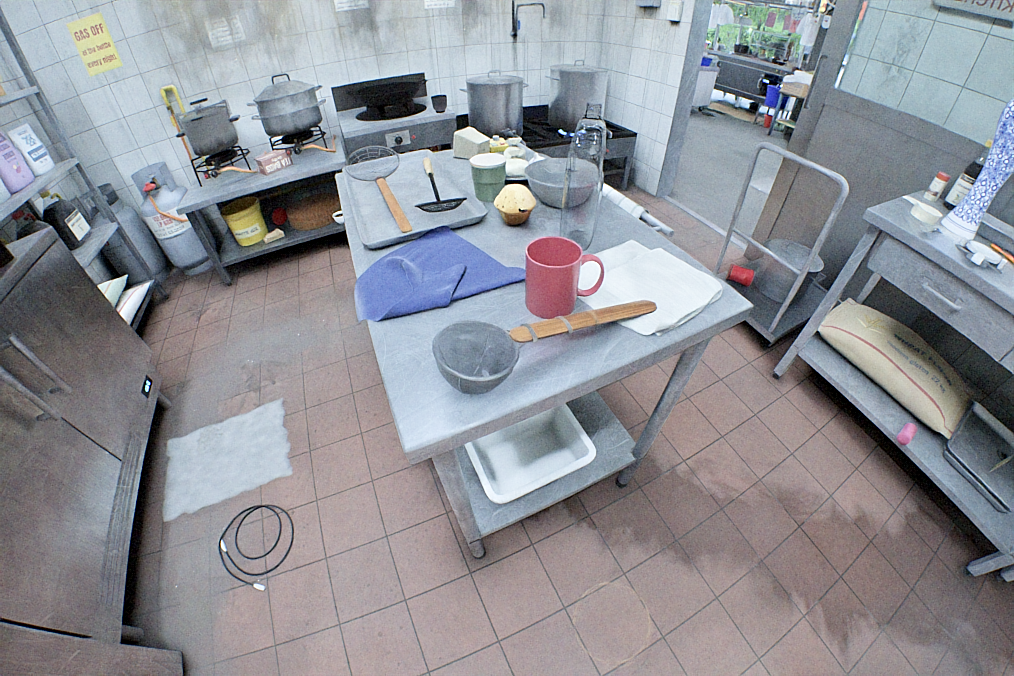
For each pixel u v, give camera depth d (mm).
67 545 606
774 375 1430
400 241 717
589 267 645
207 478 1143
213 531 1011
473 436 445
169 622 796
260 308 1820
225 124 1644
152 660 615
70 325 835
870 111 1181
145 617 792
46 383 700
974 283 673
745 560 945
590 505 1106
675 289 594
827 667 702
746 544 978
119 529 828
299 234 2052
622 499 1115
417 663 796
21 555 483
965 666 603
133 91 1536
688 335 530
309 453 1237
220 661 747
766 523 1016
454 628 862
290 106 1674
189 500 1078
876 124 1187
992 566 695
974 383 1099
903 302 1307
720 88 5449
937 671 619
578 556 996
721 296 591
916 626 717
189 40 1530
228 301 1873
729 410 1333
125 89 1508
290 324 1724
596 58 2625
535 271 505
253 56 1744
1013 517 716
